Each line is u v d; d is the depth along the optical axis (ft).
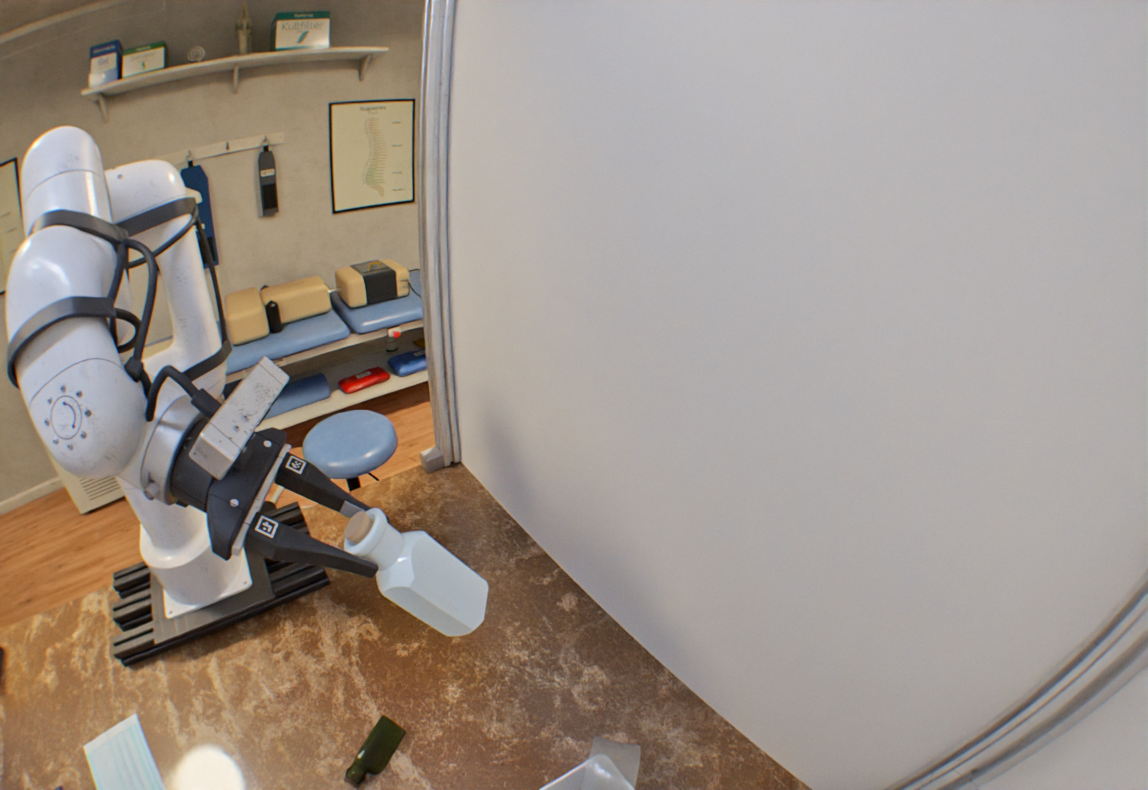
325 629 1.547
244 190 5.919
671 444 1.236
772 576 1.088
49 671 0.912
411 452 7.274
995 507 0.624
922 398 0.699
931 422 0.696
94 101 3.307
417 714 1.335
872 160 0.631
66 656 1.011
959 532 0.689
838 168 0.684
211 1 3.782
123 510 5.098
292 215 6.731
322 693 1.322
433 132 1.588
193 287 1.152
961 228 0.557
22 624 0.992
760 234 0.854
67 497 4.921
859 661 0.929
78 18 2.311
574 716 1.403
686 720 1.404
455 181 1.691
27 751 0.587
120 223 0.876
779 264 0.845
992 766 0.572
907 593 0.801
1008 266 0.516
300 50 4.825
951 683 0.734
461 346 2.062
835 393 0.837
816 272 0.791
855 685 0.950
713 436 1.115
